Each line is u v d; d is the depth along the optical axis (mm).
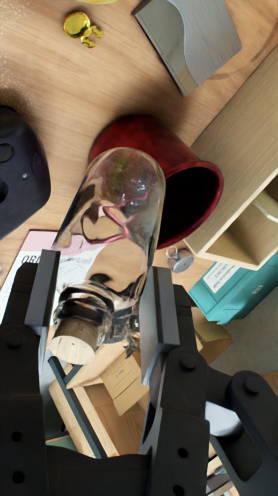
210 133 403
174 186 386
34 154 289
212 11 305
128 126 335
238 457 122
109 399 2353
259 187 364
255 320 2247
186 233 369
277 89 365
